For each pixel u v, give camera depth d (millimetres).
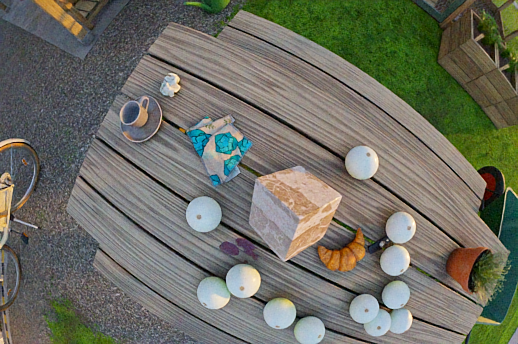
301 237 392
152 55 555
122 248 525
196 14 1324
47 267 1246
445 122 1304
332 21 1326
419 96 1302
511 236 840
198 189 532
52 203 1268
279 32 856
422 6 1280
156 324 1242
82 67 1309
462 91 1317
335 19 1327
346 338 517
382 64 1315
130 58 1310
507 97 970
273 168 535
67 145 1285
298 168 477
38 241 1254
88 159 533
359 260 490
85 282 1247
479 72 1051
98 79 1304
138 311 1244
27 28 1336
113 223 527
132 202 530
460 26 1034
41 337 1206
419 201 532
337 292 523
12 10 1364
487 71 976
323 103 540
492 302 770
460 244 534
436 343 513
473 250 431
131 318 1241
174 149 535
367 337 517
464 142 1300
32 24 1337
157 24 1321
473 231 529
